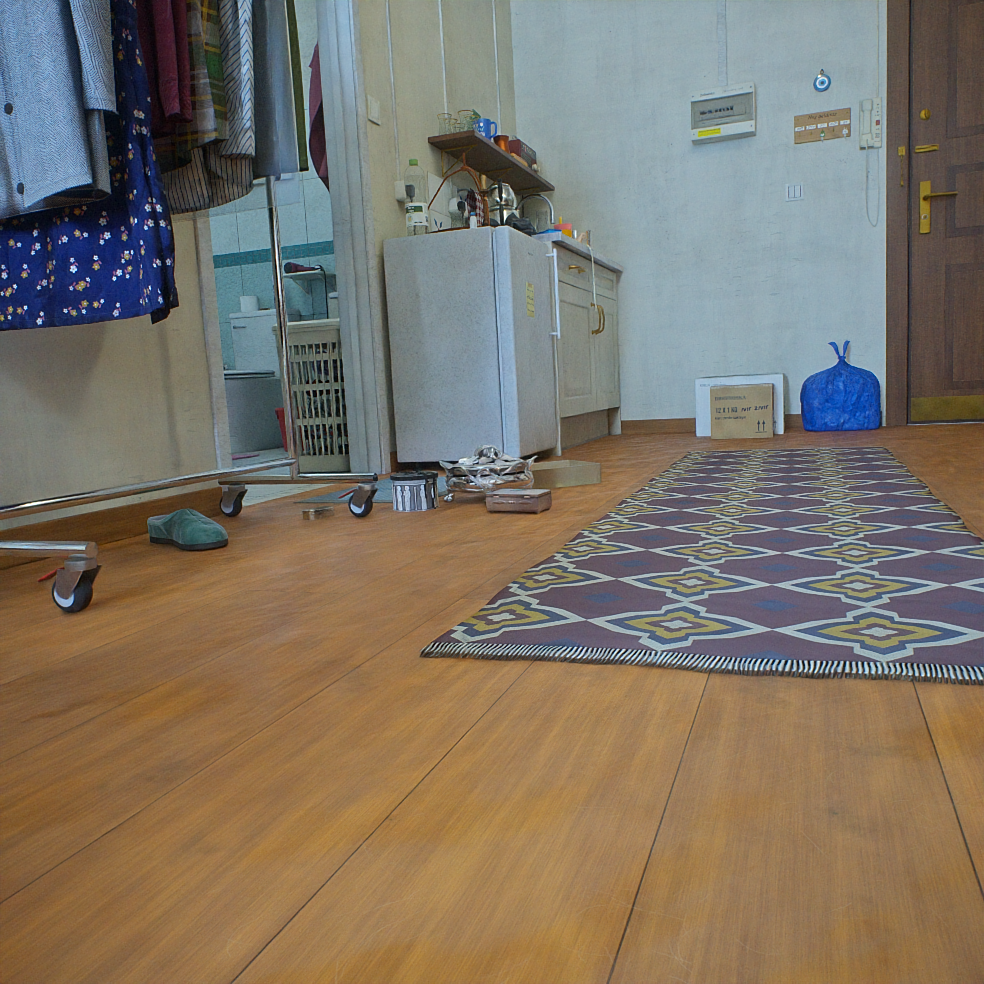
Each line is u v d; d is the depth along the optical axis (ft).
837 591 3.777
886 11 13.080
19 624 4.046
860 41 13.255
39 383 5.792
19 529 5.591
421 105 11.552
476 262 9.863
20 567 5.522
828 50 13.424
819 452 9.975
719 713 2.531
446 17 12.375
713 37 13.974
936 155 13.111
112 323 6.403
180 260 7.100
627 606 3.718
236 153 5.452
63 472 5.973
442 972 1.475
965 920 1.536
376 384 10.270
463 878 1.754
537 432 10.653
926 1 12.884
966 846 1.769
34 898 1.767
